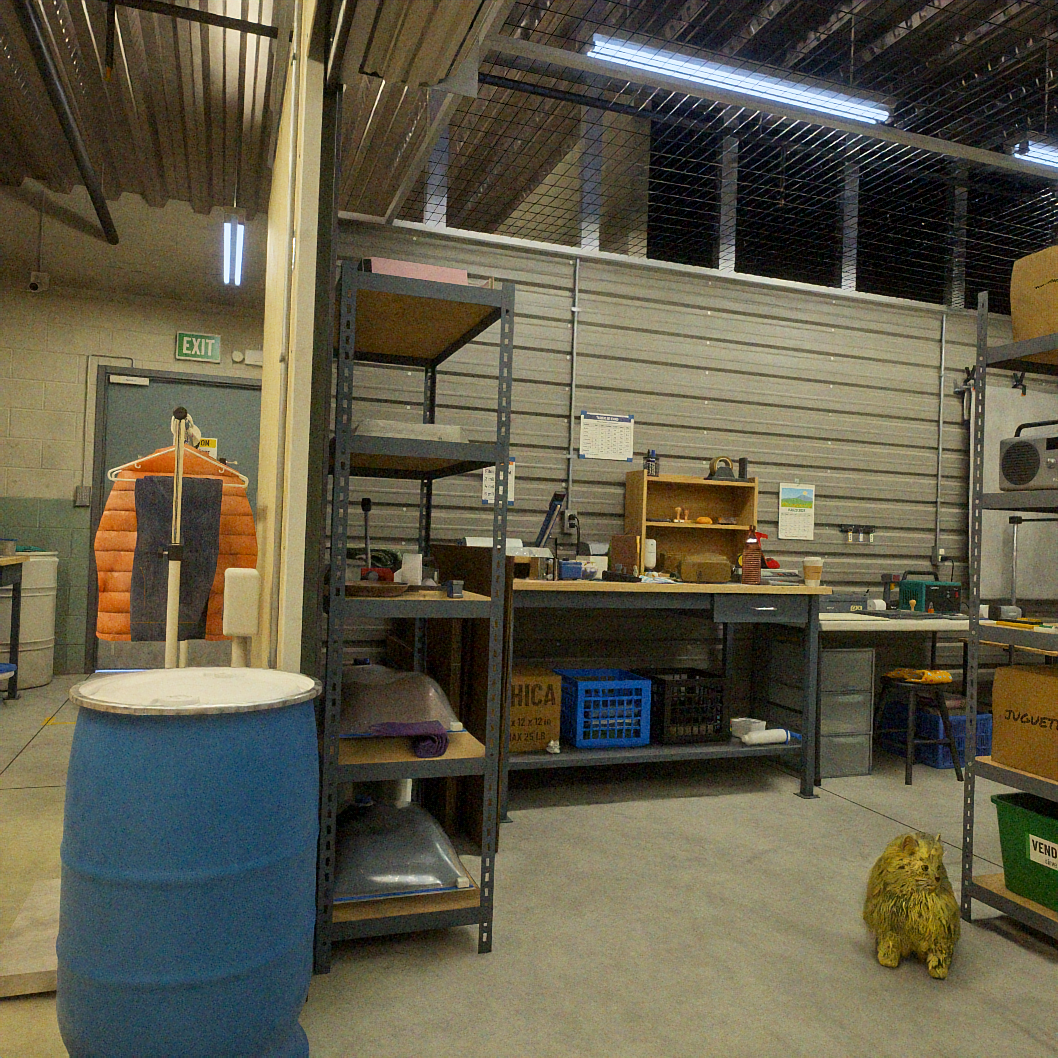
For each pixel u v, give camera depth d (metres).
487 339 4.006
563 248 4.130
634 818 3.340
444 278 2.261
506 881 2.684
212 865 1.495
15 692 5.168
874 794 3.786
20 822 3.055
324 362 2.024
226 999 1.509
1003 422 4.953
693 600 3.543
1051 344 2.325
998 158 3.004
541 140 4.992
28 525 5.985
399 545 3.889
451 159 5.320
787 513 4.538
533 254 4.103
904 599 4.625
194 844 1.484
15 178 5.835
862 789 3.858
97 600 6.135
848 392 4.680
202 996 1.488
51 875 2.607
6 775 3.611
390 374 3.874
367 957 2.173
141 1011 1.466
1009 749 2.433
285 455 2.073
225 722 1.523
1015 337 2.505
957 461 4.931
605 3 3.822
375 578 2.535
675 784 3.832
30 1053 1.732
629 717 3.650
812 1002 2.033
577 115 4.838
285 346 2.000
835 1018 1.967
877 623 3.966
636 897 2.598
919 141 2.895
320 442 2.021
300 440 1.952
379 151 5.379
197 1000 1.485
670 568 4.106
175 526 2.670
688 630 4.354
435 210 3.946
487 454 2.225
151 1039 1.467
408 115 4.908
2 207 5.935
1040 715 2.340
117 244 6.175
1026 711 2.382
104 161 5.500
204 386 6.417
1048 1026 1.965
